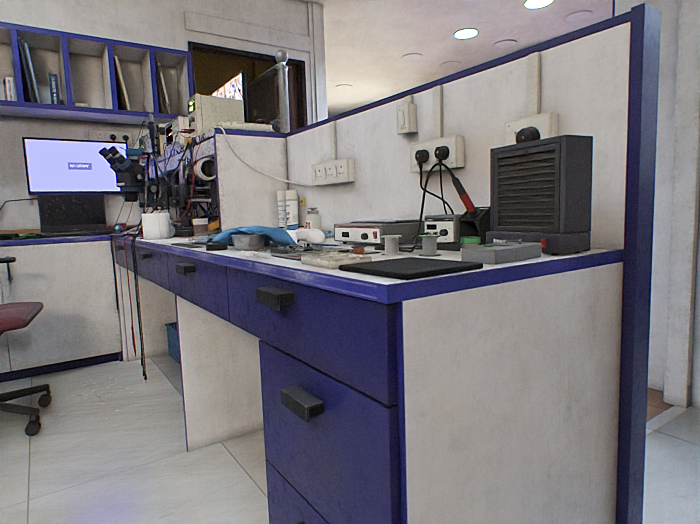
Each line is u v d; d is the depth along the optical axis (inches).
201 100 83.40
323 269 29.89
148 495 56.40
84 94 118.92
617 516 38.25
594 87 36.84
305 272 29.91
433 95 50.66
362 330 25.51
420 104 53.16
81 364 106.27
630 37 34.21
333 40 187.15
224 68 185.75
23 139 109.73
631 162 34.92
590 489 35.78
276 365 35.70
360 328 25.65
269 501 39.51
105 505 54.72
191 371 65.85
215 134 74.35
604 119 36.42
